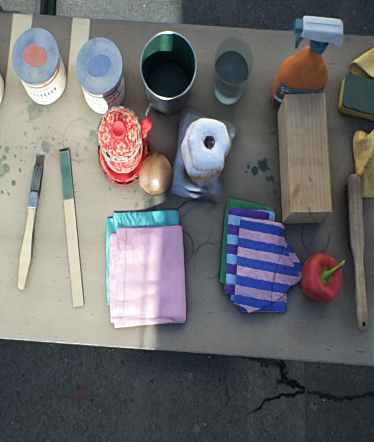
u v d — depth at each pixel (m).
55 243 1.142
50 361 1.847
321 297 1.059
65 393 1.829
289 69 1.062
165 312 1.103
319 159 1.076
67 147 1.176
